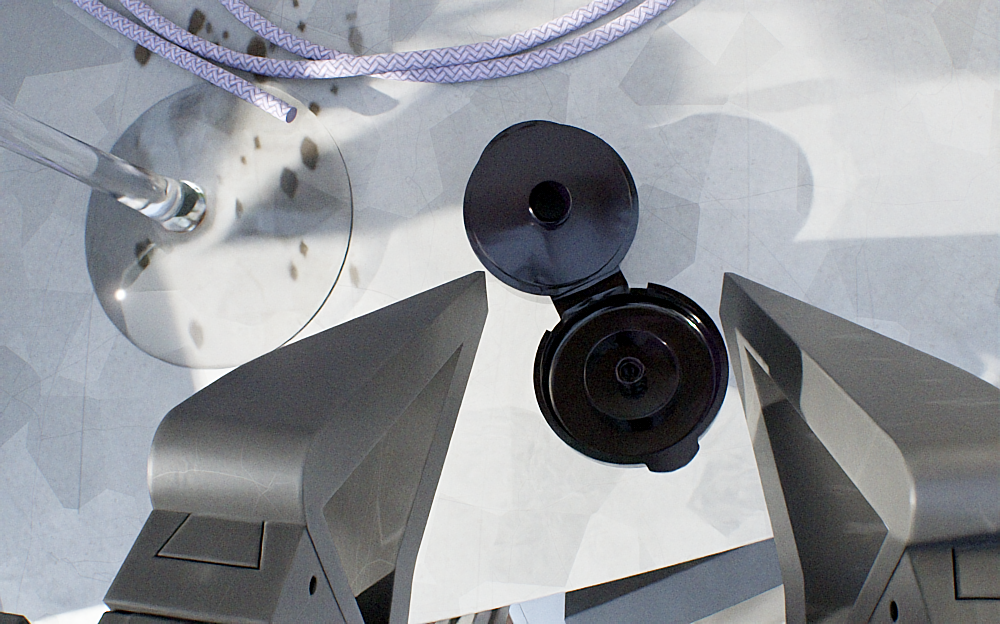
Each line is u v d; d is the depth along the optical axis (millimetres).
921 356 91
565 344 144
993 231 153
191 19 174
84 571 162
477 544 156
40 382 168
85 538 163
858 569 98
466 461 158
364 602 105
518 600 154
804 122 159
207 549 74
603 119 163
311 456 76
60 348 168
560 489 156
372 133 167
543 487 156
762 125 160
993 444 68
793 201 158
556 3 167
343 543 108
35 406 168
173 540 75
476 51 161
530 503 156
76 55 177
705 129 161
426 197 165
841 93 159
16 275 172
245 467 76
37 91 177
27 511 165
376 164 166
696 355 137
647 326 142
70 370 168
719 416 154
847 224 156
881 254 155
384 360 98
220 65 173
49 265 171
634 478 155
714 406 126
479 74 163
